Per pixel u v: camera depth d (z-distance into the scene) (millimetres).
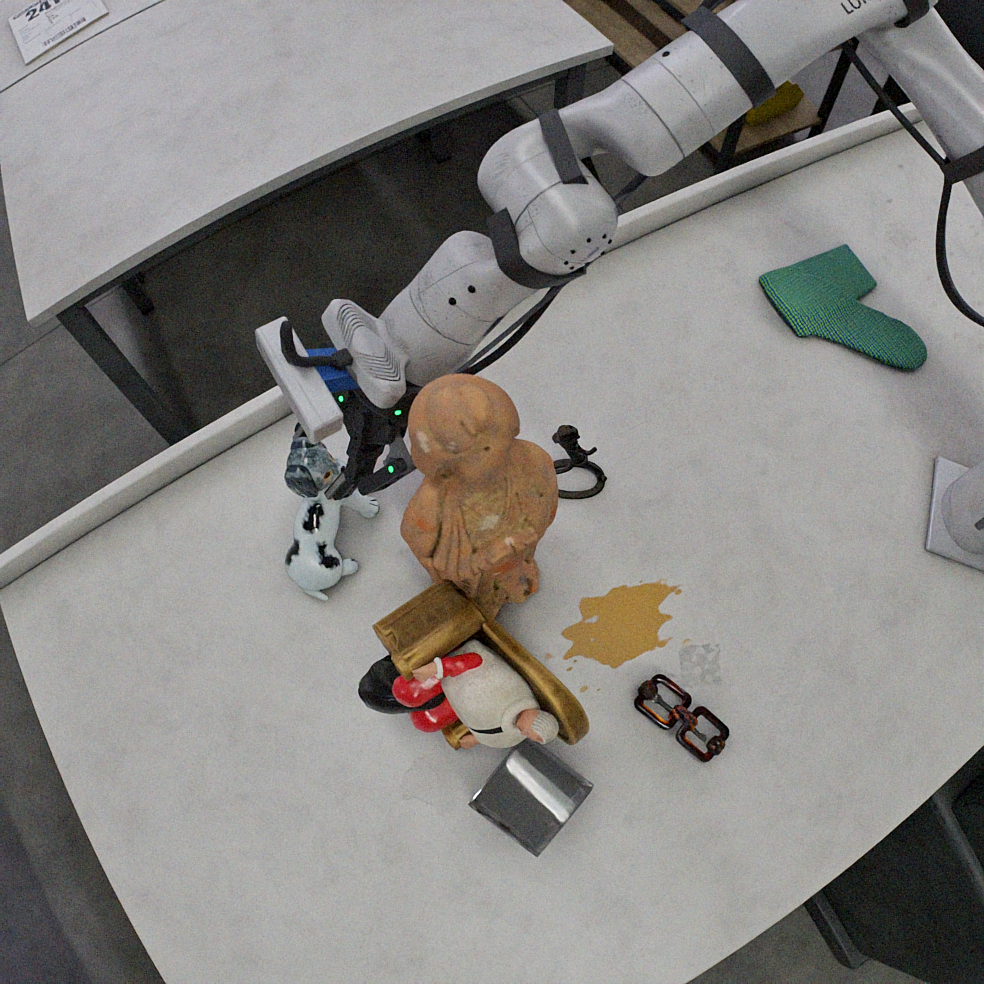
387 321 576
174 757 701
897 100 1820
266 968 627
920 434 820
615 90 460
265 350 525
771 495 795
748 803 686
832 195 942
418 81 1132
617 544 778
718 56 429
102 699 719
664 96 444
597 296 878
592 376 842
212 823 679
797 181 949
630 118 454
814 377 844
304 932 643
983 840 743
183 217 1042
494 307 542
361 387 549
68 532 759
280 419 829
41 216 1060
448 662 602
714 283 886
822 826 674
